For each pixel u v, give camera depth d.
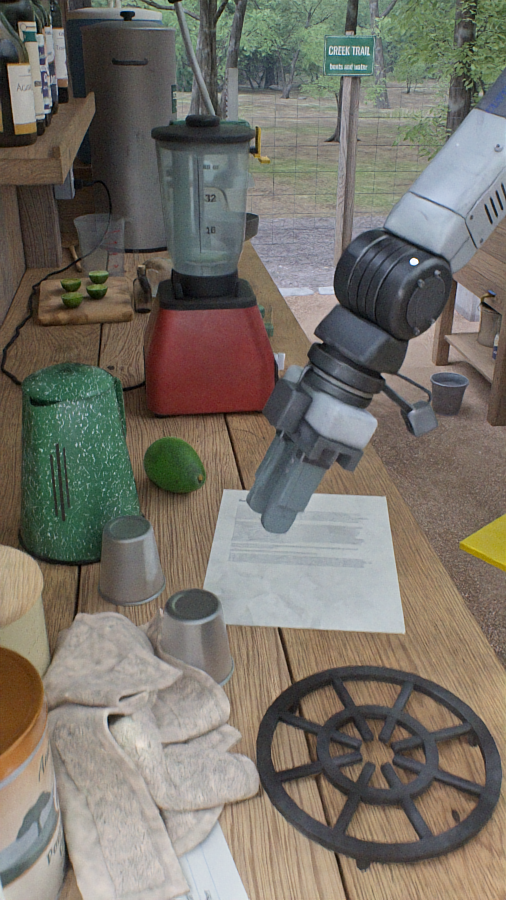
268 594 0.882
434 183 0.641
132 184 2.182
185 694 0.730
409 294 0.622
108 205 2.226
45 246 2.094
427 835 0.592
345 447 0.662
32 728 0.494
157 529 0.998
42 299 1.795
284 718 0.695
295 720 0.692
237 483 1.103
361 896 0.572
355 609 0.860
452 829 0.596
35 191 2.030
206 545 0.968
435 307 0.652
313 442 0.653
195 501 1.059
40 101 1.175
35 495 0.903
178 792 0.613
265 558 0.943
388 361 0.660
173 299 1.232
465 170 0.631
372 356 0.643
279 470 0.724
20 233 2.055
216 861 0.595
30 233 2.075
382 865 0.594
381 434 3.329
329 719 0.692
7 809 0.491
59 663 0.692
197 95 14.350
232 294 1.259
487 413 3.445
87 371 0.899
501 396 3.346
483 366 3.595
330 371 0.654
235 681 0.764
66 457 0.881
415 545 0.972
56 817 0.554
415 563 0.939
